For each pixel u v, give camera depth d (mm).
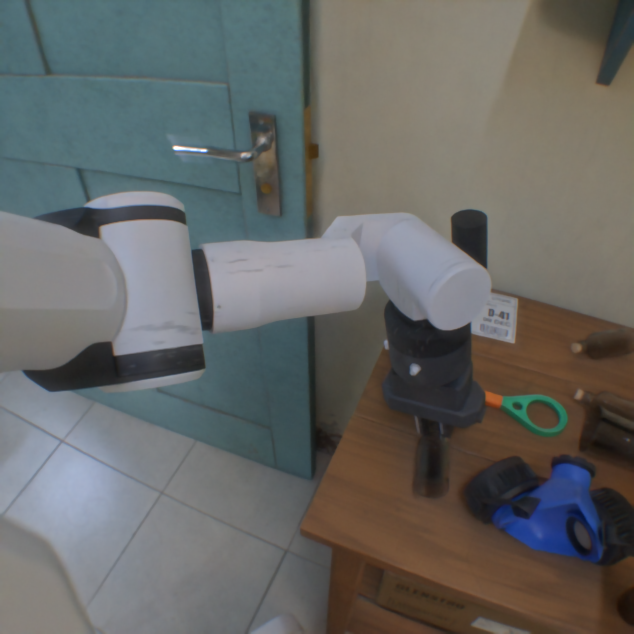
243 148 726
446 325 425
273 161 715
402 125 714
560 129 617
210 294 365
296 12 560
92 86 742
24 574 60
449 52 614
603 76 533
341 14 637
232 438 1404
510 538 527
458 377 525
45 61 747
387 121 719
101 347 295
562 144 629
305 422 1193
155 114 739
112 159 837
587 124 596
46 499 1377
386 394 582
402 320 482
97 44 693
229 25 599
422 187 769
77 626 59
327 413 1327
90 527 1319
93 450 1498
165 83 694
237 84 656
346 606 826
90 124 799
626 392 660
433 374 493
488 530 536
